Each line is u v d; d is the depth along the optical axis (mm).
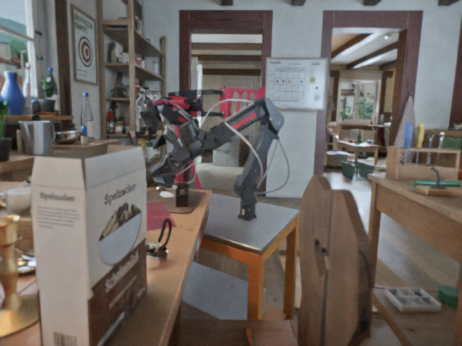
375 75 8113
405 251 2366
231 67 8370
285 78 3677
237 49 6059
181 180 2546
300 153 3795
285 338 764
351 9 3533
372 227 1346
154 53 3503
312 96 3682
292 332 786
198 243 681
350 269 467
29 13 1823
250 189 1034
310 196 672
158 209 796
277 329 796
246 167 1063
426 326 1130
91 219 290
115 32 2637
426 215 980
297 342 752
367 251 443
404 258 2245
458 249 837
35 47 1860
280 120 1035
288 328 800
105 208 313
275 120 1029
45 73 1962
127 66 2670
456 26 3477
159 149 3770
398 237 2645
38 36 1885
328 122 8379
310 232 667
